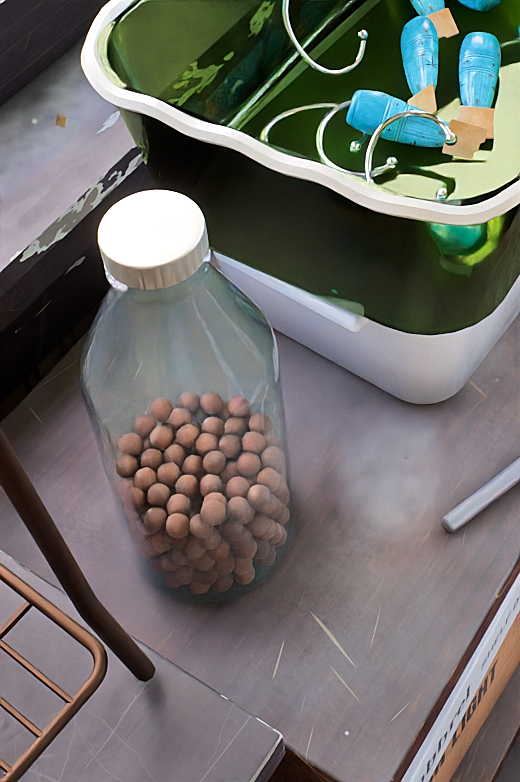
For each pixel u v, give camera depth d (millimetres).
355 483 709
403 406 746
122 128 800
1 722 532
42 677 505
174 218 528
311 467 718
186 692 539
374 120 736
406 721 616
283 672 635
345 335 726
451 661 636
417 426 736
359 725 615
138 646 526
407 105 740
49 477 719
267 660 639
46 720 532
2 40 794
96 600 473
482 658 849
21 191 763
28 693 540
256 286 753
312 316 735
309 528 691
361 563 676
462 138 737
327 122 753
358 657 639
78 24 853
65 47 850
